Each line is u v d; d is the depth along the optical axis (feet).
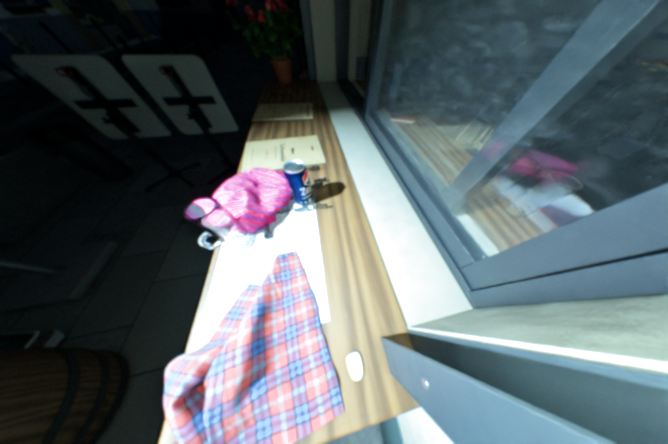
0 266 3.226
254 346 0.740
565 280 0.565
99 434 2.545
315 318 0.911
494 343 0.403
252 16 2.664
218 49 21.894
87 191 5.750
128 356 3.180
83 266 3.984
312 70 3.609
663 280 0.396
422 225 1.344
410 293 1.023
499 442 0.233
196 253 4.494
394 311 0.959
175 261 4.341
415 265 1.134
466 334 0.495
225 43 25.045
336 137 2.179
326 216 1.369
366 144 2.095
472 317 0.724
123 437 2.600
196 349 0.795
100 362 2.719
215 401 0.606
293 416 0.693
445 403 0.355
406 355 0.541
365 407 0.727
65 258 4.088
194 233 4.870
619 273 0.456
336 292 1.012
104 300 3.742
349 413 0.715
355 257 1.156
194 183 6.166
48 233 4.719
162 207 5.425
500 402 0.220
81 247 4.276
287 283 1.014
